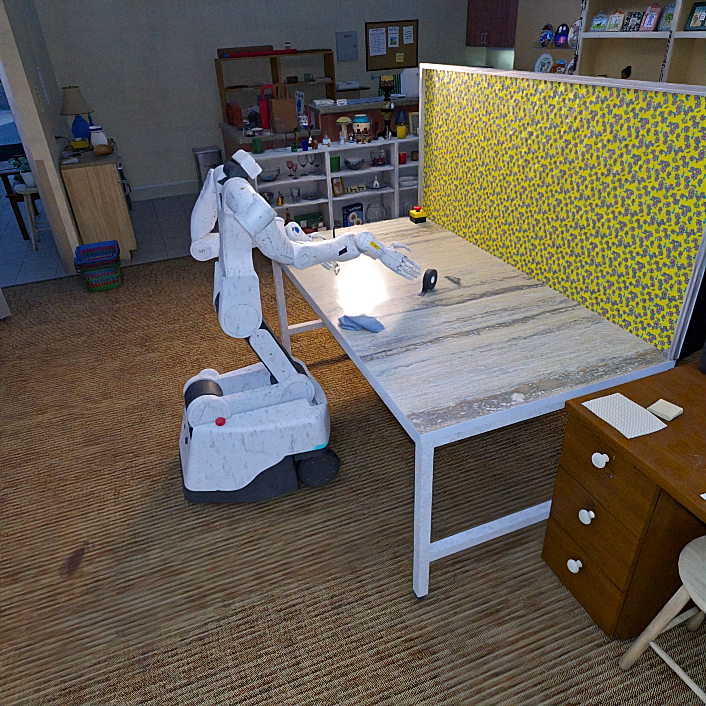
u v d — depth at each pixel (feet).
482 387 5.432
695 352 10.209
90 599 6.360
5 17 12.151
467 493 7.480
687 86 4.870
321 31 21.079
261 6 19.999
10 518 7.504
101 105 19.677
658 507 4.569
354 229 9.766
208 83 20.547
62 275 15.122
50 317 12.872
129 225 15.509
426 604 6.094
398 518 7.165
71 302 13.545
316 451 7.260
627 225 5.901
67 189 14.542
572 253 6.777
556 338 6.172
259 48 20.081
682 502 4.113
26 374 10.725
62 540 7.129
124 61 19.311
